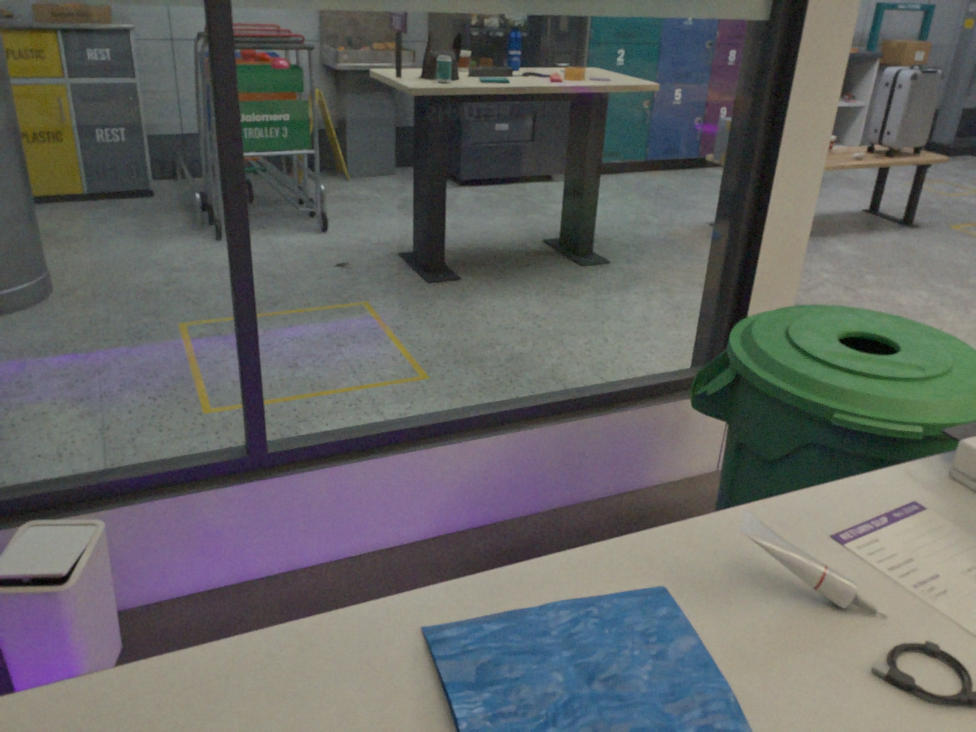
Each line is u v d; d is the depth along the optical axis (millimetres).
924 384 1696
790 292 2535
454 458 2272
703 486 2658
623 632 762
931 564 885
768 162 2332
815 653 762
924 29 7543
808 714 699
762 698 712
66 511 1905
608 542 894
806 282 4458
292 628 760
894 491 1008
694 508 2548
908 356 1793
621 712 665
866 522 946
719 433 2669
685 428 2595
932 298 4325
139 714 668
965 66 7595
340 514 2195
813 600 826
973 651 774
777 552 814
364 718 675
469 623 769
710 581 845
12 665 1672
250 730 659
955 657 755
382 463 2182
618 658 730
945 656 757
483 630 757
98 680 697
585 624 772
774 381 1737
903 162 5245
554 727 662
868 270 4688
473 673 707
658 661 738
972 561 893
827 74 2248
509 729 667
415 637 757
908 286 4476
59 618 1631
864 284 4472
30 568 1621
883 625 799
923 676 743
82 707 672
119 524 1949
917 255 4985
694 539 906
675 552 884
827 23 2178
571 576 842
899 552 901
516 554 2312
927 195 6383
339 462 2139
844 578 812
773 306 2530
